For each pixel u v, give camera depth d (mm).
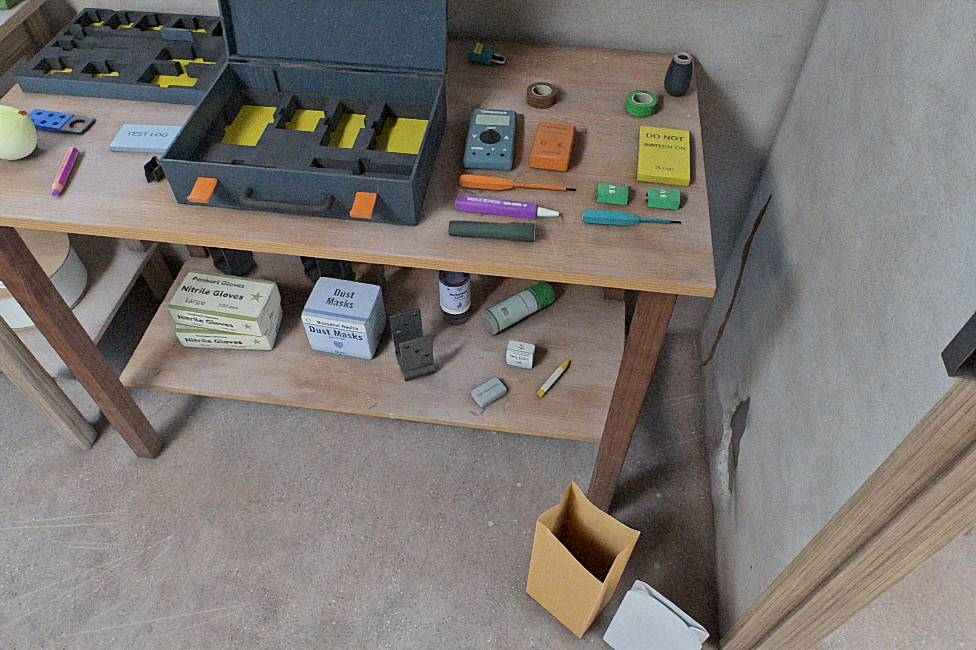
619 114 1184
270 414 1765
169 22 1314
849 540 963
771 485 1224
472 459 1689
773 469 1221
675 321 1898
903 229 856
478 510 1606
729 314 1630
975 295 696
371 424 1750
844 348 987
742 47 1290
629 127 1161
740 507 1387
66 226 1015
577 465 1680
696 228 1007
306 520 1588
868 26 1020
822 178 1141
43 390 1513
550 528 1328
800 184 1243
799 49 1278
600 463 1409
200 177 984
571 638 1431
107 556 1531
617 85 1240
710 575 1514
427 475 1661
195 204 1030
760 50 1290
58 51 1248
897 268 860
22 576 1502
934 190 795
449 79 1249
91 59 1231
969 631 1441
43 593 1479
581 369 1611
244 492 1630
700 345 1899
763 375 1334
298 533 1568
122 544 1549
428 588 1494
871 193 955
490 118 1138
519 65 1280
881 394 866
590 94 1221
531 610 1466
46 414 1575
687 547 1553
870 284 928
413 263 977
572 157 1109
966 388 691
